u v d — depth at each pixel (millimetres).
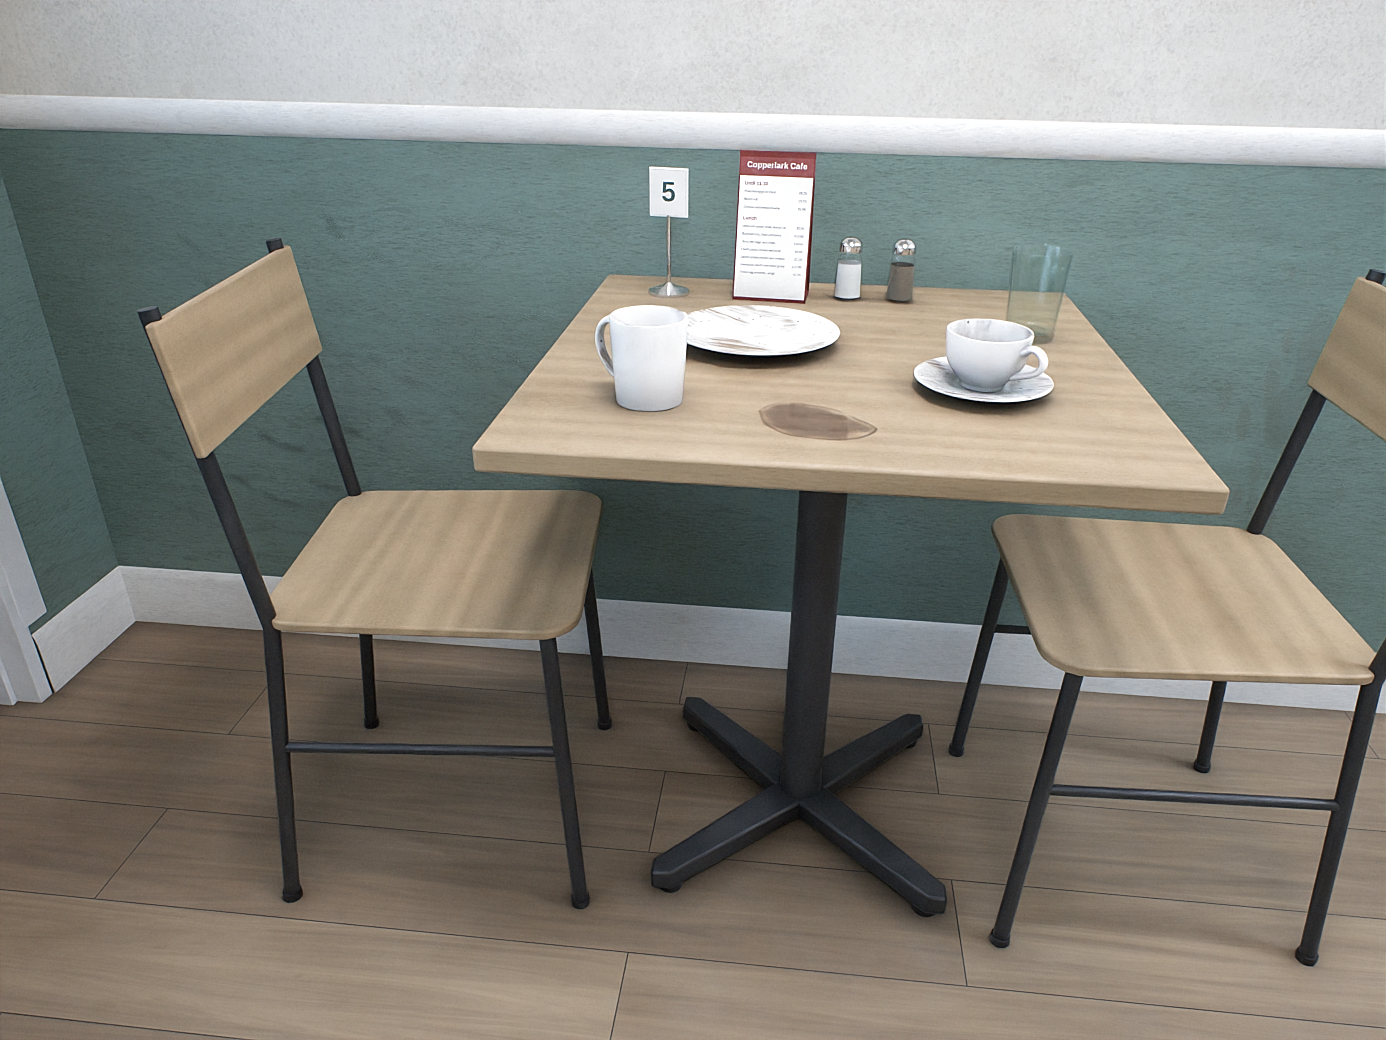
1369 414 1219
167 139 1570
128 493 1888
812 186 1383
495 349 1675
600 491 1779
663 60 1441
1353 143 1392
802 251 1410
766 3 1394
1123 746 1723
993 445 978
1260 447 1614
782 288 1430
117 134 1575
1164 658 1161
